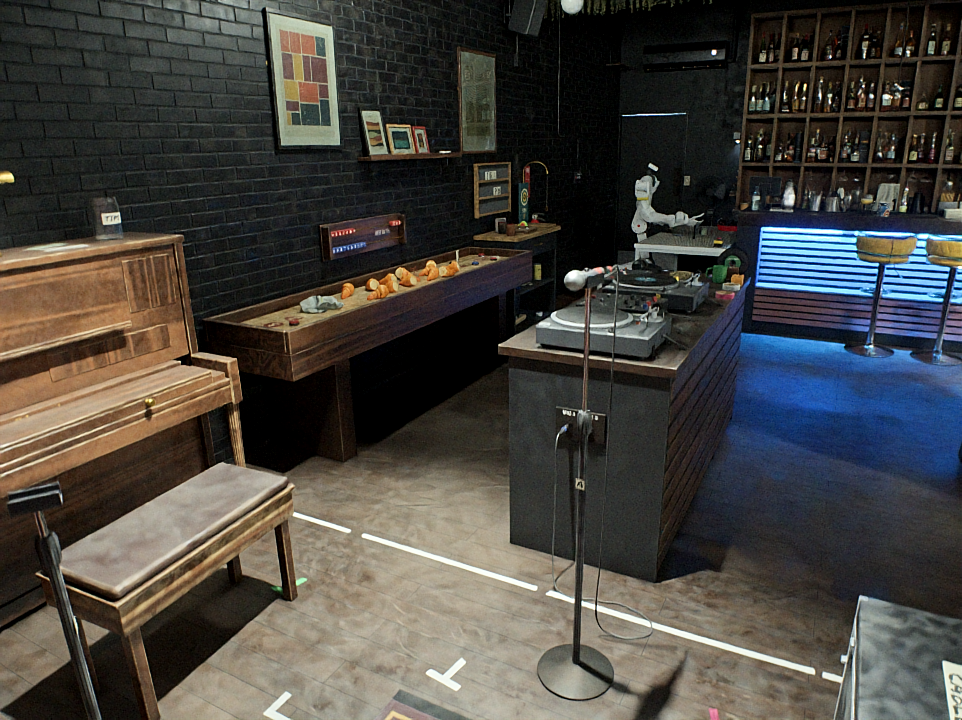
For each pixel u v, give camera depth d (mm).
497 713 2033
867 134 7290
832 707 2018
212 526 2127
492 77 5686
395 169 4687
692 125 8379
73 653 1400
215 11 3226
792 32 7542
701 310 3142
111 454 2701
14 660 2256
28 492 1305
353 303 3864
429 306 4155
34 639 2358
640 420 2464
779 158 7697
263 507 2313
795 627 2366
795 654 2239
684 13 8055
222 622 2447
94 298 2537
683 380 2570
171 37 3040
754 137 8043
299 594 2602
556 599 2550
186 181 3223
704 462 3384
